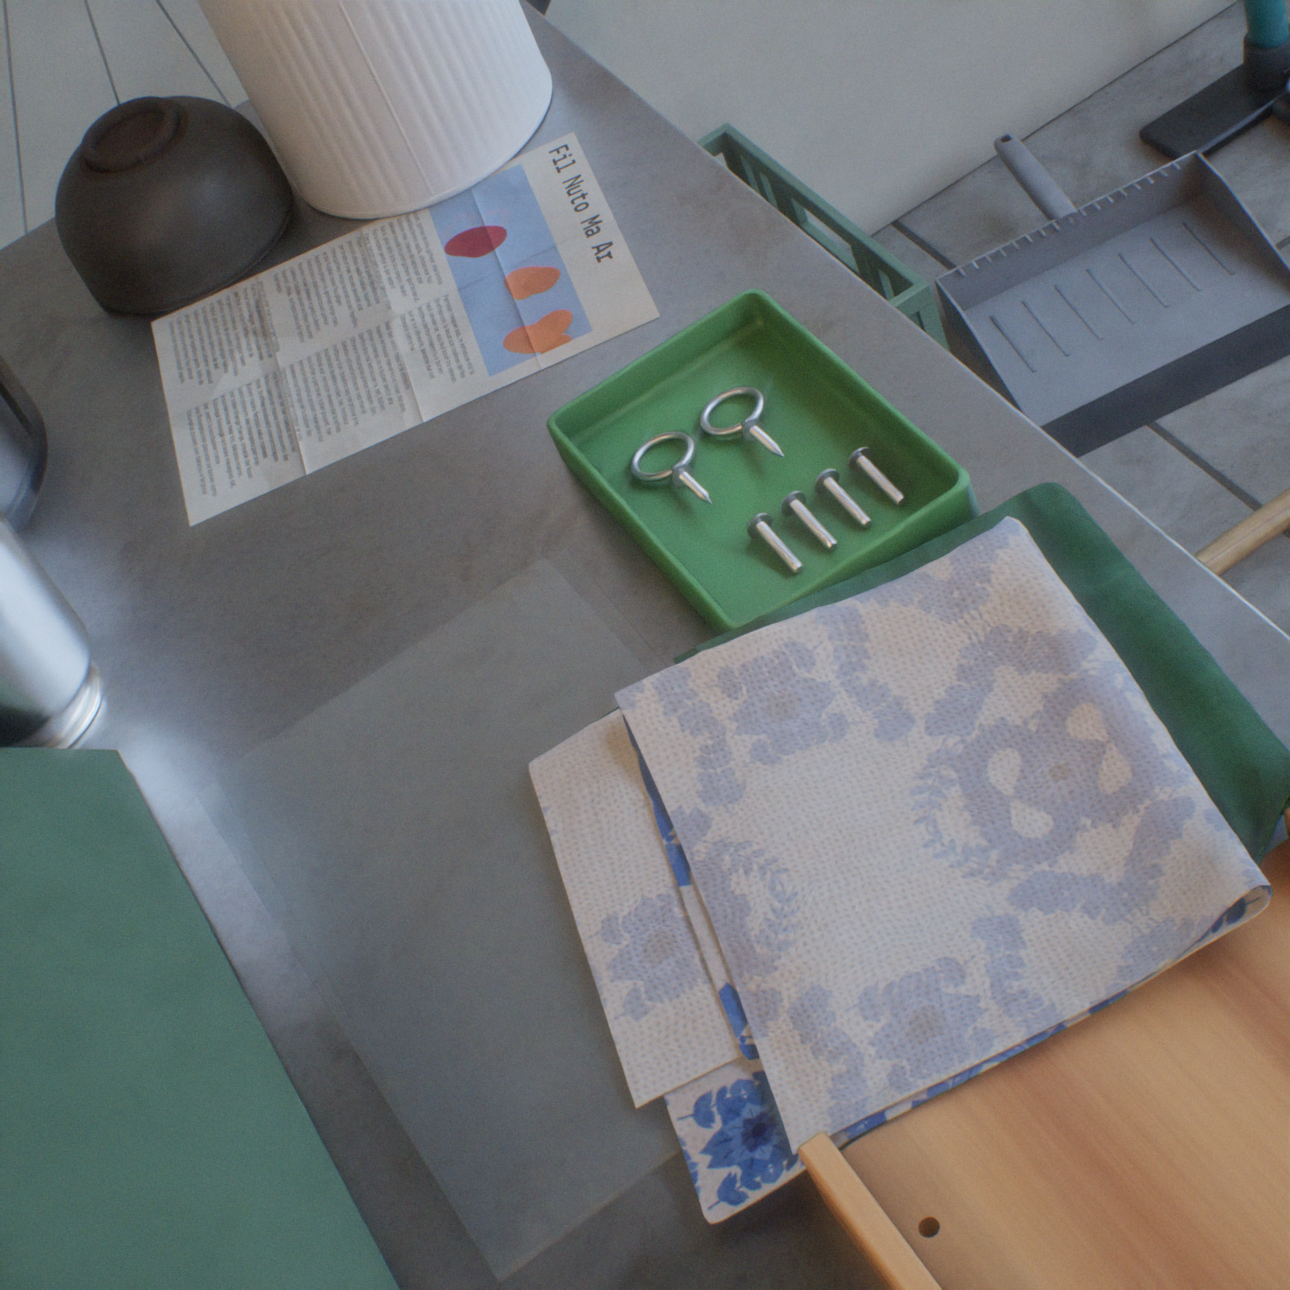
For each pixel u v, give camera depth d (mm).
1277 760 590
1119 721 613
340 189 899
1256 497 1767
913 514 683
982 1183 540
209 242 894
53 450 875
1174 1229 518
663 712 664
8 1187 566
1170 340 1897
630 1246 576
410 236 890
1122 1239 520
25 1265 547
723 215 836
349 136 876
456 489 785
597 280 835
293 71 858
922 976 585
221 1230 579
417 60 858
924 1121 556
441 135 880
